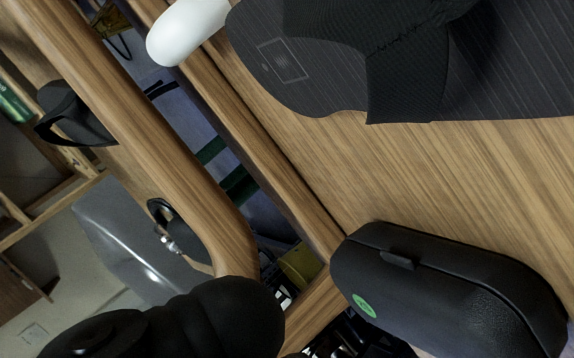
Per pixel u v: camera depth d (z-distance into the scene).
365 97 0.328
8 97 0.447
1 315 0.460
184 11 0.408
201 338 0.071
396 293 0.400
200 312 0.072
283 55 0.360
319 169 0.499
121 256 0.480
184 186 0.483
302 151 0.499
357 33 0.213
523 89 0.244
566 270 0.339
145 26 0.495
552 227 0.321
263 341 0.073
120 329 0.071
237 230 0.498
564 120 0.263
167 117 4.583
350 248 0.458
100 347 0.069
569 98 0.231
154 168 0.476
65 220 0.466
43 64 0.451
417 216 0.427
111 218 0.475
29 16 0.440
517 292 0.350
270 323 0.074
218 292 0.074
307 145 0.484
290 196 0.534
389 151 0.394
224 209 0.494
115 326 0.072
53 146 0.459
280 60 0.367
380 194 0.447
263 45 0.369
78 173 0.465
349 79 0.327
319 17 0.237
